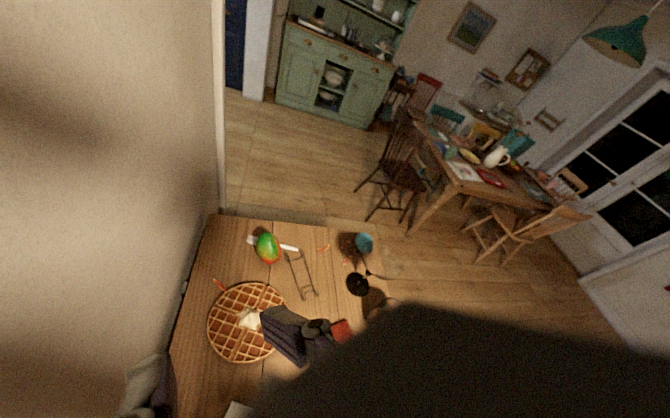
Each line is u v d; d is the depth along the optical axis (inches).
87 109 7.21
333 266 27.02
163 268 15.74
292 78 105.61
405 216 91.66
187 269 21.85
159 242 14.52
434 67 125.96
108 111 8.21
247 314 19.06
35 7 5.02
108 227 9.17
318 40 95.01
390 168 70.12
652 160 97.30
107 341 9.98
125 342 11.61
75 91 6.63
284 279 23.73
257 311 19.78
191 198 20.20
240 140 84.08
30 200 5.72
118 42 8.12
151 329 14.85
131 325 12.07
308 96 112.65
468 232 101.83
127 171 9.99
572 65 122.89
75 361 8.05
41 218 6.11
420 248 82.42
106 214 8.94
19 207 5.44
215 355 17.59
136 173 10.76
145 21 9.53
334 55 100.14
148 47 10.11
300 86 108.83
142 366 2.96
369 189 94.48
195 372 16.50
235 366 17.62
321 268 26.22
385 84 112.80
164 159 13.62
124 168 9.74
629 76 100.74
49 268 6.56
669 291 83.40
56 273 6.84
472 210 117.19
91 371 9.03
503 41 119.27
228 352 17.65
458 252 89.42
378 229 80.60
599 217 112.60
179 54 13.45
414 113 128.94
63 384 7.53
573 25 116.23
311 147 98.75
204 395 15.88
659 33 92.18
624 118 107.55
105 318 9.67
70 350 7.75
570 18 113.53
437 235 91.48
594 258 112.94
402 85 114.28
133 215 10.99
